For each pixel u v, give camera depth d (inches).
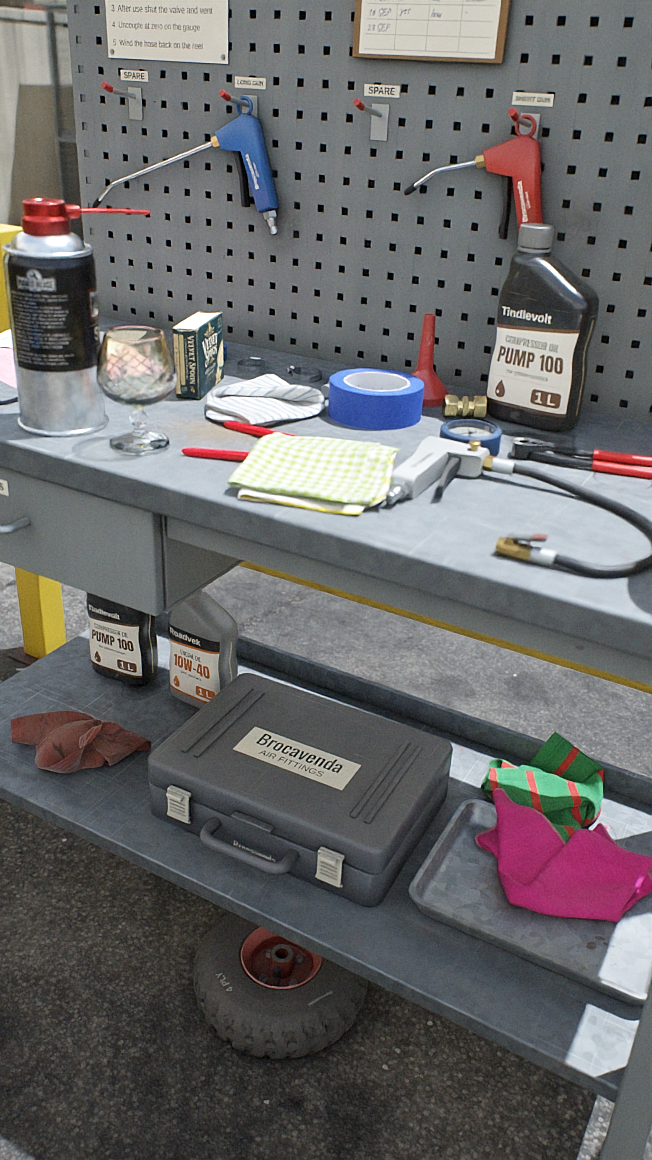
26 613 84.98
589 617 30.86
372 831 46.97
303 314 55.00
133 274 59.87
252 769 50.71
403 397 44.55
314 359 55.61
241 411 44.30
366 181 50.08
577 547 34.49
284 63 49.80
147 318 60.68
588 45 42.63
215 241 56.01
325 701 56.52
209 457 40.78
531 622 32.00
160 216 57.21
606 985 42.85
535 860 50.27
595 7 41.94
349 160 50.09
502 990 43.76
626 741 80.48
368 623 95.86
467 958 45.25
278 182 52.57
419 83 46.84
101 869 64.97
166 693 63.21
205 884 48.59
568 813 52.94
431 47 45.50
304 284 54.22
